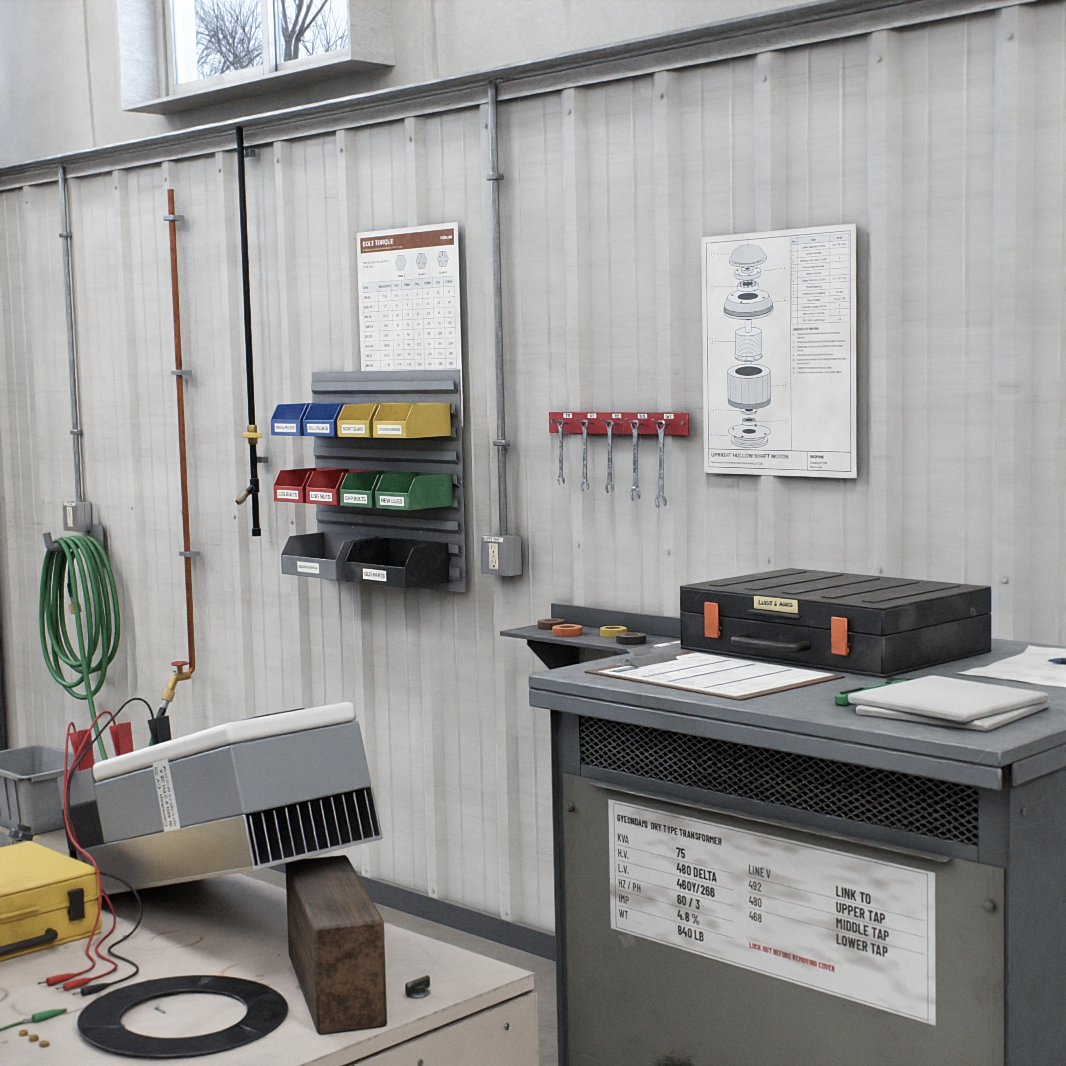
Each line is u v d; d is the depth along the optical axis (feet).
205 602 18.349
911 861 7.058
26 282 20.451
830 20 11.979
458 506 15.206
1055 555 11.198
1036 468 11.239
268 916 8.386
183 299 18.122
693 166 13.057
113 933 8.194
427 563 15.107
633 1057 8.305
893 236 11.816
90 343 19.544
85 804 8.564
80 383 19.661
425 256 15.231
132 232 18.712
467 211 14.888
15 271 20.614
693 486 13.340
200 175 17.701
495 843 15.368
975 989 6.896
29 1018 7.075
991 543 11.519
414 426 14.803
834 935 7.371
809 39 12.117
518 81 14.202
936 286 11.649
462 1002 7.218
